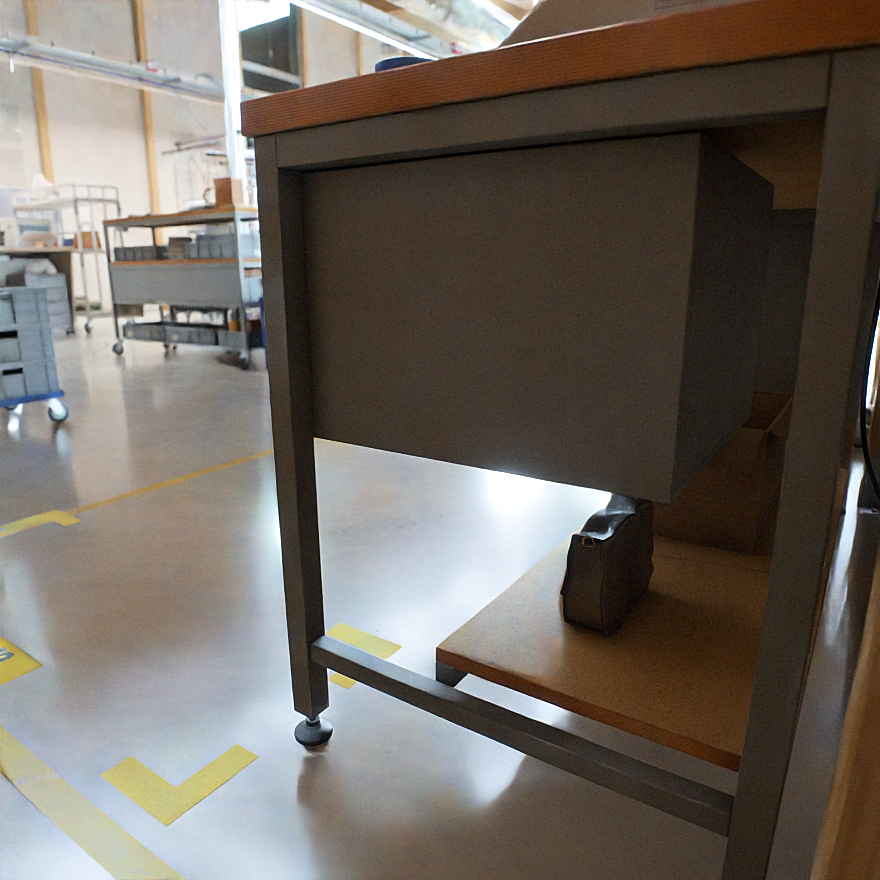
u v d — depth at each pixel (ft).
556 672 2.654
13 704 3.541
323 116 2.357
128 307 18.549
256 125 2.546
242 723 3.424
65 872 2.529
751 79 1.628
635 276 2.030
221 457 8.238
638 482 2.169
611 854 2.630
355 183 2.543
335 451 8.483
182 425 9.907
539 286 2.214
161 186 35.781
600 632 2.942
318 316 2.800
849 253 1.595
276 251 2.675
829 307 1.645
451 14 27.096
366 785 3.009
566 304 2.175
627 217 2.004
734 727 2.313
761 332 6.340
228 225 17.963
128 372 14.962
